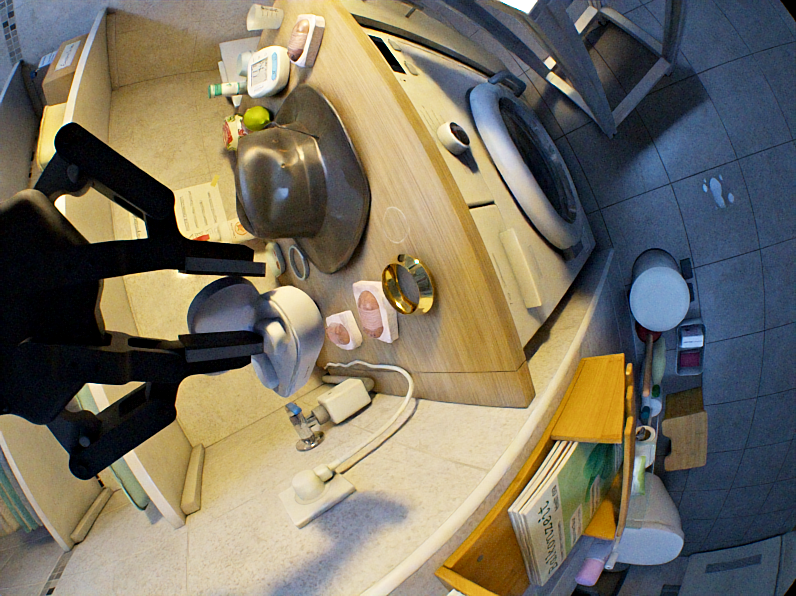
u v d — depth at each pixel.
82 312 0.056
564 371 0.329
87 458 0.051
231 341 0.106
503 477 0.220
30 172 0.305
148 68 0.524
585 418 0.250
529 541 0.193
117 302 0.430
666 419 0.614
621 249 0.772
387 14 0.372
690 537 0.515
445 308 0.336
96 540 0.175
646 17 0.288
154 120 0.600
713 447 0.517
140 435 0.071
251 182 0.344
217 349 0.100
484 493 0.204
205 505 0.303
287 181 0.363
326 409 0.459
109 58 0.351
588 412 0.256
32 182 0.317
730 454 0.429
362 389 0.492
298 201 0.377
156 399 0.079
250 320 0.149
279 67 0.361
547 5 0.118
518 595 0.197
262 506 0.282
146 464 0.258
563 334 0.425
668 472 0.715
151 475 0.253
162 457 0.331
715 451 0.505
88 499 0.274
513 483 0.221
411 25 0.411
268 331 0.117
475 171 0.388
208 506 0.299
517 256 0.372
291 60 0.346
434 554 0.162
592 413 0.250
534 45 0.660
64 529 0.140
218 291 0.106
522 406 0.293
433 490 0.231
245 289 0.130
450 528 0.178
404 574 0.145
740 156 0.280
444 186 0.273
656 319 0.545
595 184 0.763
